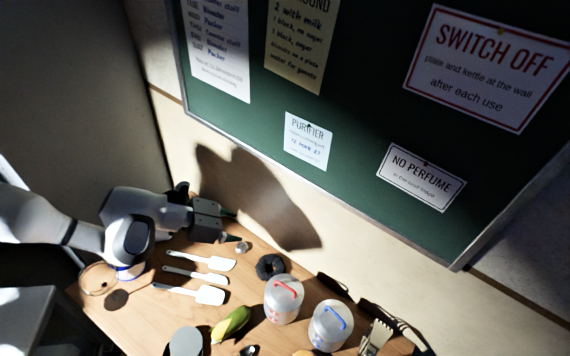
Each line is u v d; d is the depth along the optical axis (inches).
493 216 24.43
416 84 21.96
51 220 27.06
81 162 41.34
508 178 22.11
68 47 33.74
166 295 43.03
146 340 39.20
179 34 33.04
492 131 20.93
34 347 39.59
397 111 24.00
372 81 23.77
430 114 22.67
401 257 34.17
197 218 32.16
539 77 17.84
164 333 39.93
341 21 22.48
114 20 36.29
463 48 19.11
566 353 28.90
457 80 20.32
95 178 44.29
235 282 45.28
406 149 25.45
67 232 29.08
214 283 44.85
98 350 56.51
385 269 36.95
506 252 26.36
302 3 23.33
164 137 49.80
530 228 23.97
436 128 23.01
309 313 43.53
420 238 30.11
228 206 50.77
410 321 40.12
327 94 26.77
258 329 41.45
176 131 46.51
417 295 36.33
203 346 39.44
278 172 38.02
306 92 27.92
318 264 45.06
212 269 46.18
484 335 33.73
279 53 27.10
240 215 50.17
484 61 18.88
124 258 27.70
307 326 42.37
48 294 42.39
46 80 33.51
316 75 26.25
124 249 27.49
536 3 16.25
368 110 25.39
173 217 30.90
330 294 45.63
